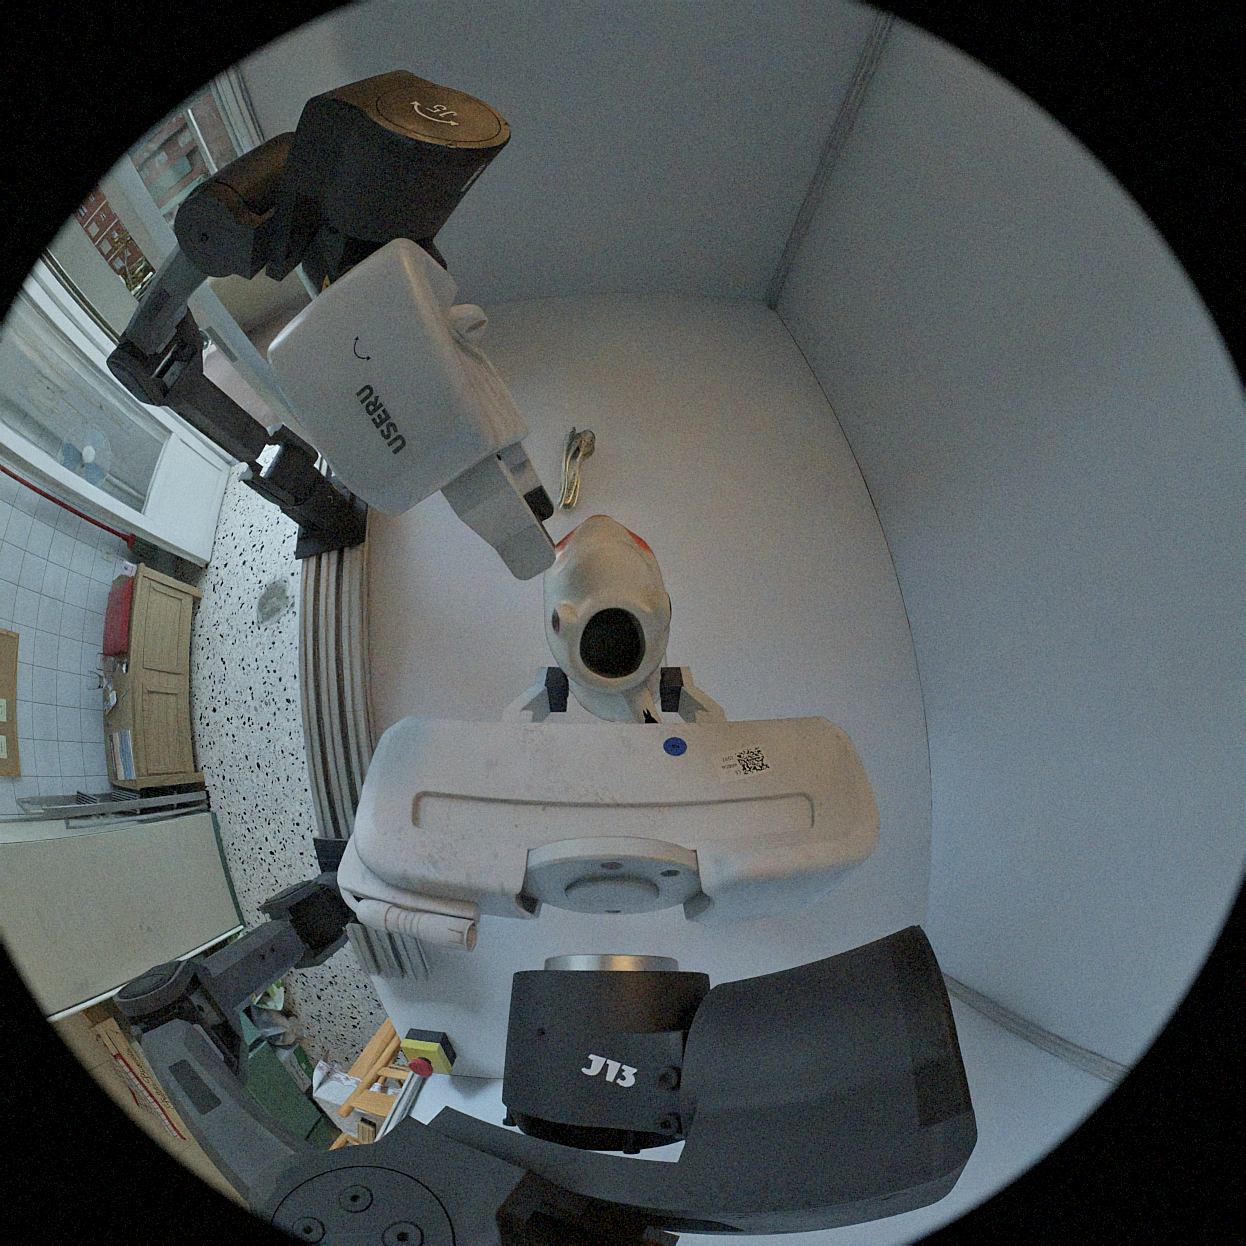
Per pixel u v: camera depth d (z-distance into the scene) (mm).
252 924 1073
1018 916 271
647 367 640
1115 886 123
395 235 86
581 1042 60
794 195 405
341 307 61
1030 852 288
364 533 518
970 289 243
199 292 320
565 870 107
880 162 215
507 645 536
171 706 1076
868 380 526
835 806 120
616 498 583
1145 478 114
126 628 836
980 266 205
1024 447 277
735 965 461
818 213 419
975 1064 152
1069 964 138
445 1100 313
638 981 73
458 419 77
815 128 231
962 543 428
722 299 702
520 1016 71
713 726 157
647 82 189
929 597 517
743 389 643
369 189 59
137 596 899
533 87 187
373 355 67
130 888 507
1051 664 291
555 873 109
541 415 607
